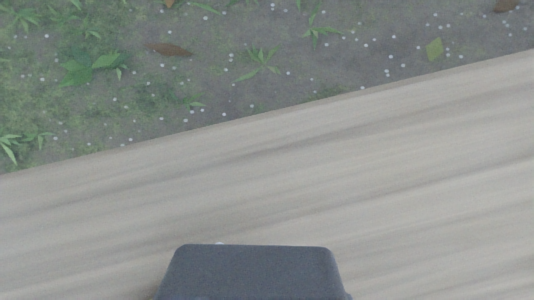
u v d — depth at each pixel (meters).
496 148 0.301
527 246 0.302
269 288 0.124
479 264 0.301
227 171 0.293
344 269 0.297
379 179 0.297
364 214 0.297
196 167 0.292
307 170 0.295
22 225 0.288
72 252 0.289
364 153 0.297
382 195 0.298
